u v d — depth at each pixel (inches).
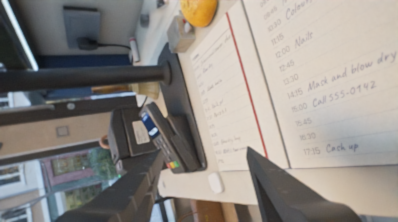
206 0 11.51
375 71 6.02
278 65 8.85
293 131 8.79
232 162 12.89
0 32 13.51
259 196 4.78
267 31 9.02
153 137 18.09
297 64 8.11
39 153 60.02
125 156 21.59
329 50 7.02
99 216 3.00
